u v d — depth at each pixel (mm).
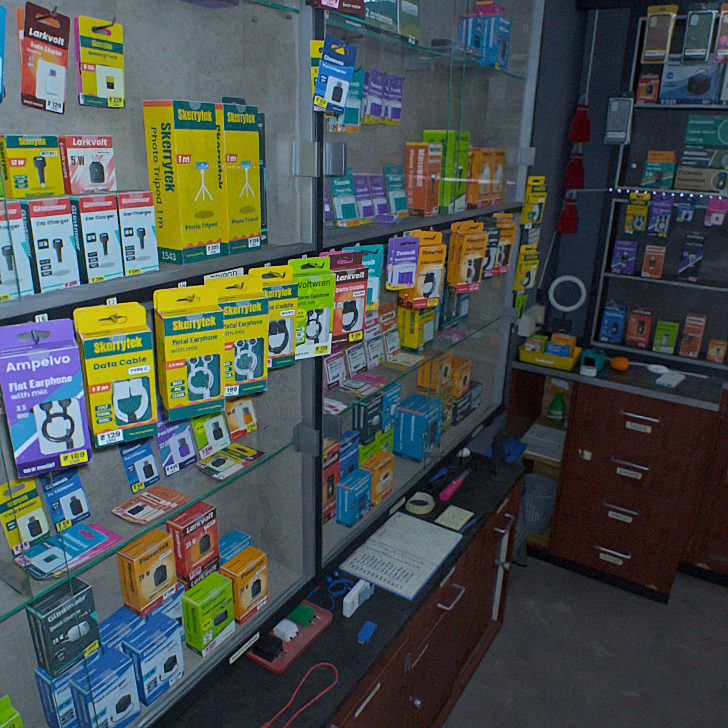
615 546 2561
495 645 2340
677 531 2401
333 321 1000
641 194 2384
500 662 2262
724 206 2243
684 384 2362
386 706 1443
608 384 2375
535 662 2265
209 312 723
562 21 2252
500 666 2244
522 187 1818
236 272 855
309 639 1345
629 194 2429
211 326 730
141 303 732
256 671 1262
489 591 2212
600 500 2540
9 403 585
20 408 592
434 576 1559
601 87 2566
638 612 2520
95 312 627
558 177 2609
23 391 587
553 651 2316
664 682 2182
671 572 2460
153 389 676
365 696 1318
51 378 597
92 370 630
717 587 2671
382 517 1437
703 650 2326
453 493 1933
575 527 2636
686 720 2032
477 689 2146
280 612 1140
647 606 2554
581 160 2585
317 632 1343
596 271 2581
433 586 1528
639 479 2427
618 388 2358
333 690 1223
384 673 1385
